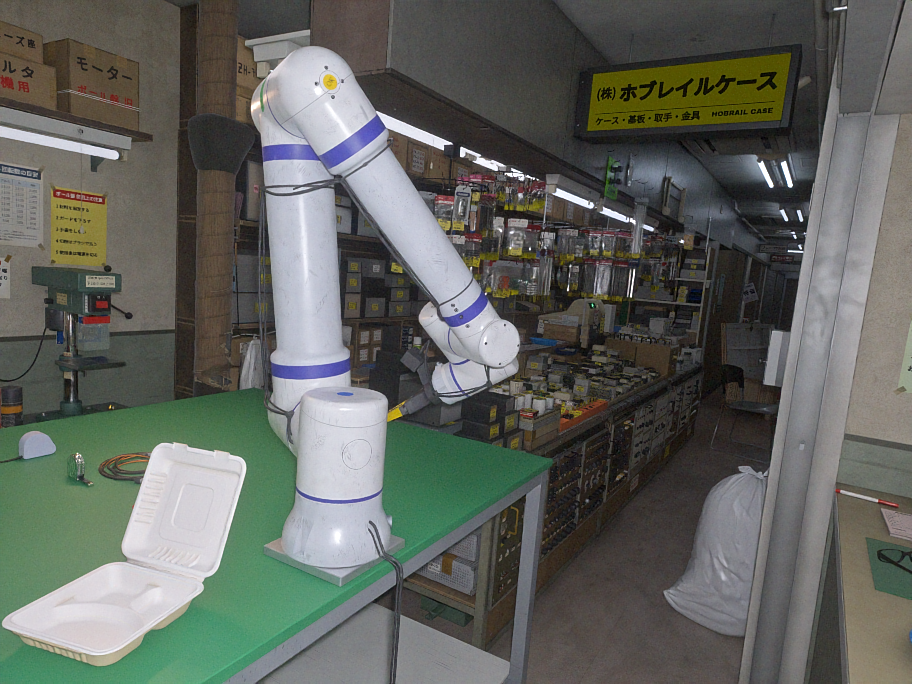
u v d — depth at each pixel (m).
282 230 1.124
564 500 2.808
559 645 2.423
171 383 2.894
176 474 1.027
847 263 1.741
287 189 1.106
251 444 1.722
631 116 2.524
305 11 2.602
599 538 3.450
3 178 2.215
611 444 3.401
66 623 0.864
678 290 6.037
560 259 3.121
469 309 1.180
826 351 1.779
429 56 1.700
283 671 1.802
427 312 1.349
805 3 2.192
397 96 1.780
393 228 1.094
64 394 2.309
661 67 2.451
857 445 1.786
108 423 1.816
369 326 3.694
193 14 2.632
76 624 0.863
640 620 2.651
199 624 0.883
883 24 1.129
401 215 1.080
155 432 1.764
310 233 1.127
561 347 4.280
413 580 2.412
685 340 5.979
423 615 2.551
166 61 2.666
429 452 1.778
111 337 2.621
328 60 0.964
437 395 1.432
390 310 3.753
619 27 2.504
